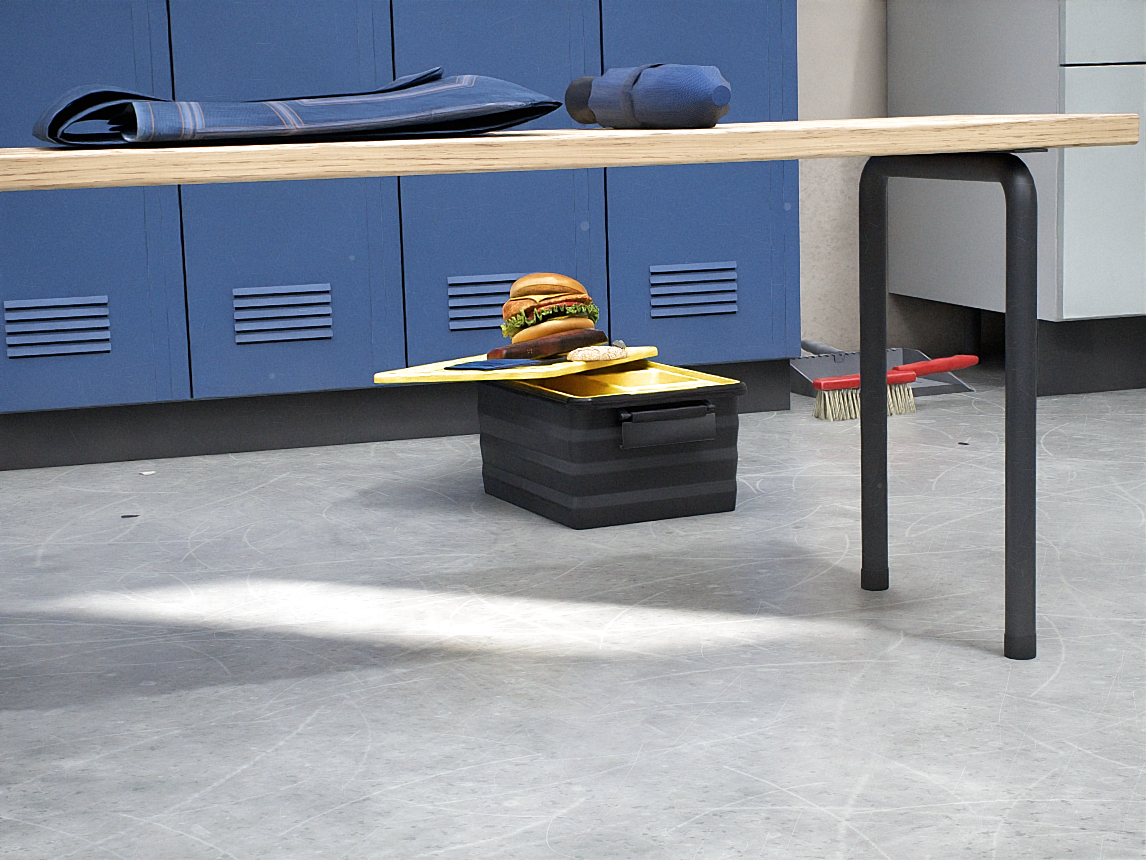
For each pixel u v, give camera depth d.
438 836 1.353
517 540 2.259
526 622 1.902
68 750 1.562
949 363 3.099
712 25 2.974
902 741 1.521
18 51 2.703
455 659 1.782
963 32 3.332
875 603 1.933
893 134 1.621
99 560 2.225
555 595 2.002
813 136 1.600
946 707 1.601
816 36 3.557
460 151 1.515
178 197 2.806
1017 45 3.171
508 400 2.437
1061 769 1.448
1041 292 3.157
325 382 2.882
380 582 2.080
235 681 1.736
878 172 1.900
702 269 3.022
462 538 2.279
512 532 2.302
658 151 1.563
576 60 2.923
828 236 3.615
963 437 2.839
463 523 2.360
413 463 2.767
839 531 2.255
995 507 2.359
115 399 2.802
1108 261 3.114
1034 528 1.715
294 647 1.839
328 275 2.863
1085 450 2.709
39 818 1.413
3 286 2.738
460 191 2.900
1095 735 1.522
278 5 2.792
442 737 1.564
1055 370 3.193
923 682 1.670
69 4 2.713
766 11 2.995
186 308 2.830
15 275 2.741
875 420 1.956
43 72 2.716
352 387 2.895
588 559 2.155
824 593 1.977
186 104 1.509
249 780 1.478
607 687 1.683
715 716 1.596
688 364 3.056
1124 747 1.493
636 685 1.686
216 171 1.463
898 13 3.547
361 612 1.959
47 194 2.738
